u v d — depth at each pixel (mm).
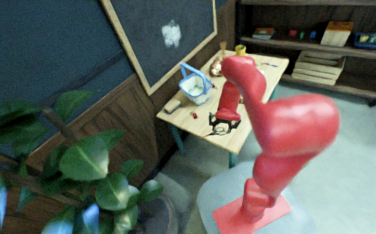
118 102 843
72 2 571
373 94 1345
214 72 1191
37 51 541
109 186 478
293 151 247
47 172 417
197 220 1097
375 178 1072
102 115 797
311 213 1014
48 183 404
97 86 735
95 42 669
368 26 1286
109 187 476
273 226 766
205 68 1304
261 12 1630
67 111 384
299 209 790
